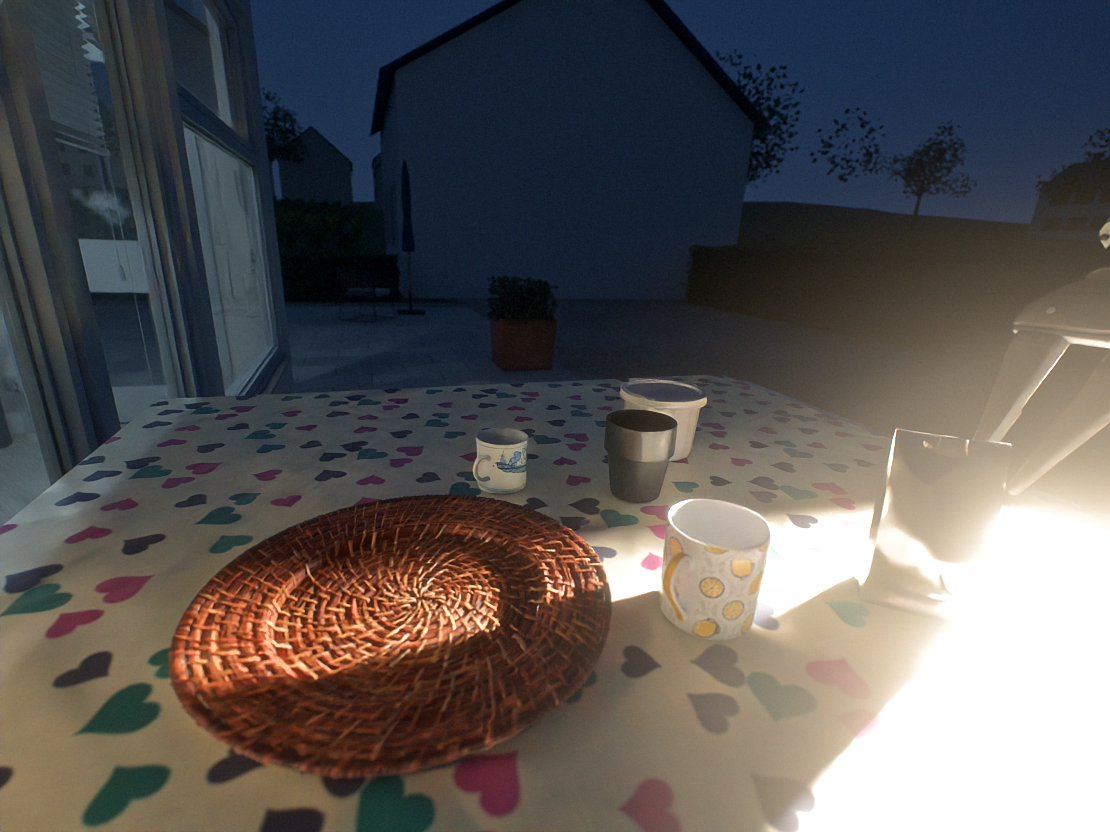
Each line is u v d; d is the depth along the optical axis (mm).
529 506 612
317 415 886
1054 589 500
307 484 641
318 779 294
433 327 7517
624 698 357
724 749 323
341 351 5684
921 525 430
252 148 2868
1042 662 406
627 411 665
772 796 297
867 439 893
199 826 268
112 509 564
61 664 363
